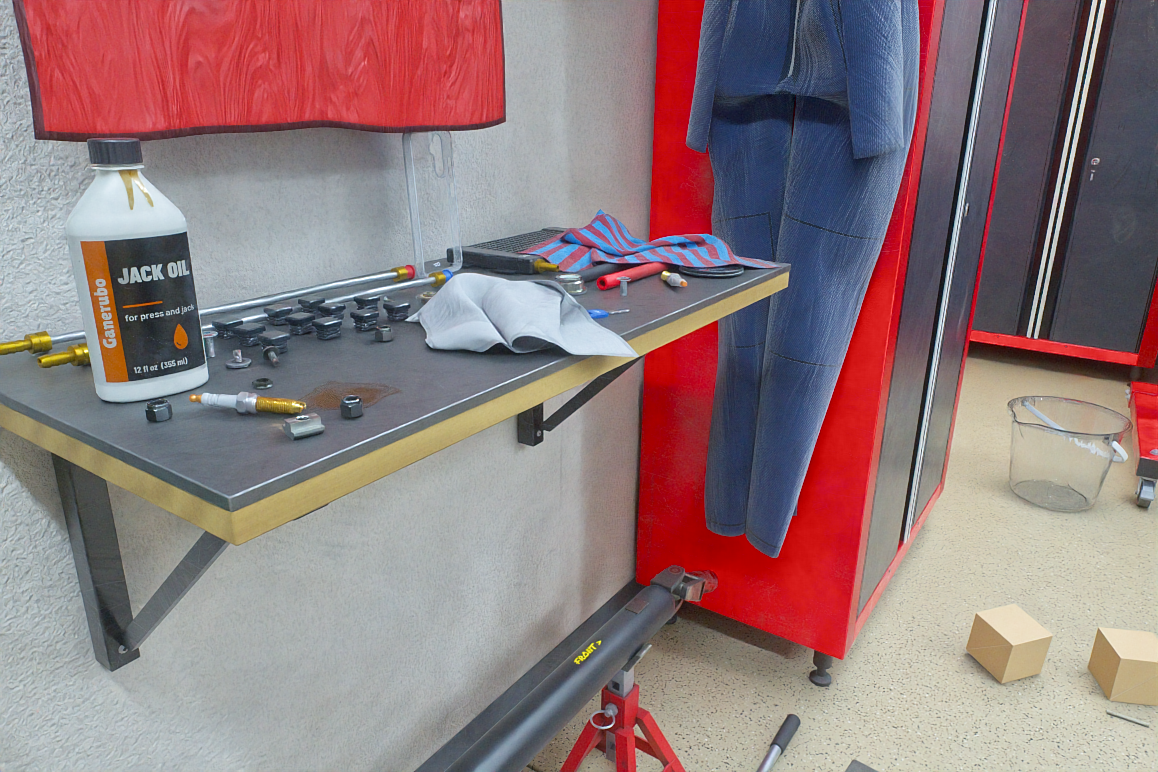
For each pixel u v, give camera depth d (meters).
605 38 1.327
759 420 1.386
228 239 0.846
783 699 1.587
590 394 1.240
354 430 0.529
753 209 1.296
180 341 0.584
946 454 2.145
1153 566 2.055
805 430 1.349
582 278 0.913
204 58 0.692
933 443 1.940
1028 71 3.259
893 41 1.114
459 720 1.359
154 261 0.558
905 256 1.326
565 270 1.026
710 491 1.501
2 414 0.604
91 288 0.544
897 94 1.144
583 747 1.298
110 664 0.793
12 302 0.693
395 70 0.855
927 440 1.861
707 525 1.532
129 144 0.540
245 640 0.964
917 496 1.904
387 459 0.534
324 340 0.727
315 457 0.489
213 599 0.916
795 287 1.276
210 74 0.698
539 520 1.444
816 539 1.509
